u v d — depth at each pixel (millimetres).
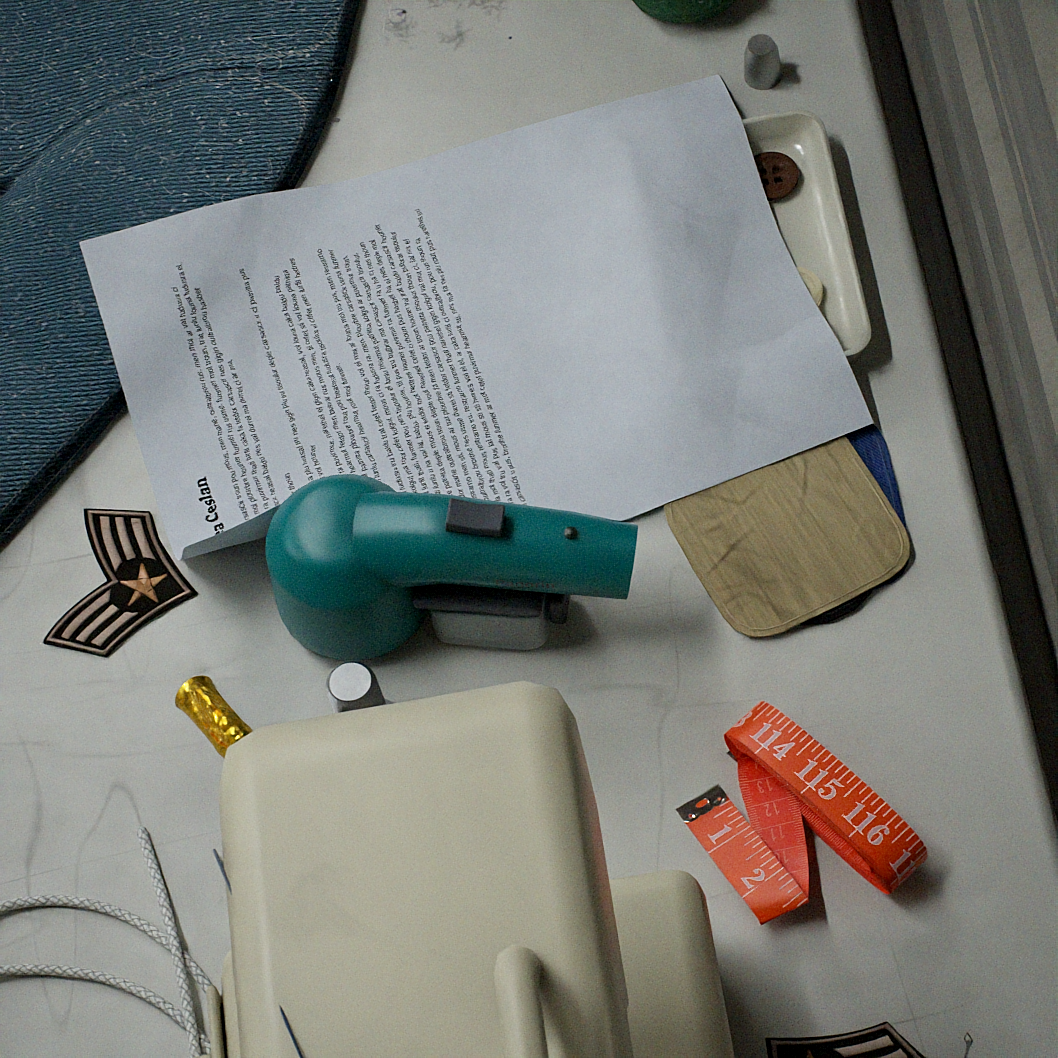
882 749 1168
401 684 1205
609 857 1159
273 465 1261
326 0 1362
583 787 883
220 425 1273
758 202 1288
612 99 1334
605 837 1164
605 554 1152
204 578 1239
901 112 1426
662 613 1208
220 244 1302
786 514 1218
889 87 1446
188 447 1269
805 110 1299
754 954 1134
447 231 1309
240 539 1217
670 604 1209
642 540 1225
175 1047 1142
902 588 1201
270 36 1351
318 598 1167
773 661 1192
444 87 1348
